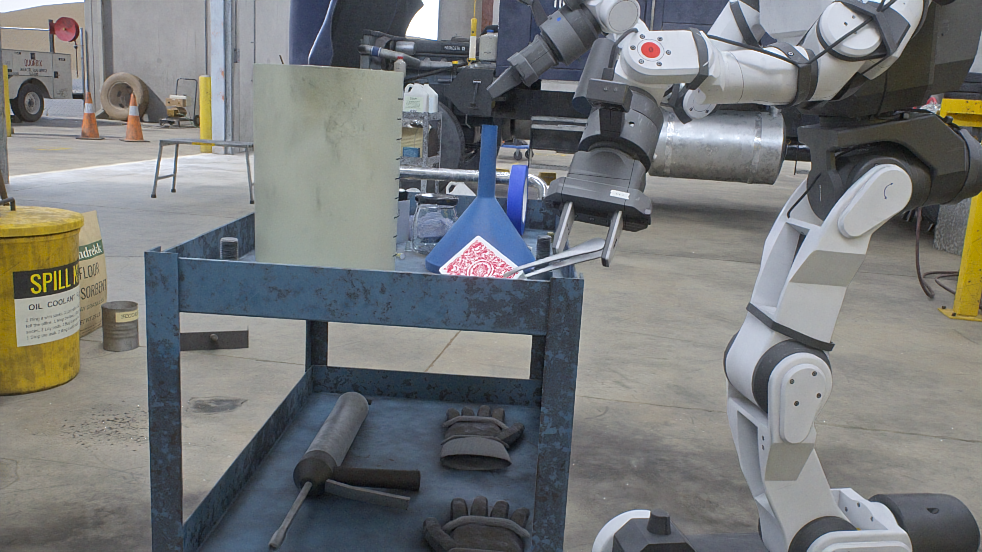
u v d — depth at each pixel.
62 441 2.551
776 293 1.570
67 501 2.201
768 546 1.664
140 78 18.591
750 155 7.732
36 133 13.932
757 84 1.071
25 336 2.851
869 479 2.614
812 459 1.549
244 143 7.654
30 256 2.809
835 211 1.424
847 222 1.420
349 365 3.388
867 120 1.423
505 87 1.545
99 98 18.846
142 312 3.963
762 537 1.682
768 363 1.473
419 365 3.438
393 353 3.573
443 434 1.527
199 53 18.251
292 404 1.548
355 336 3.781
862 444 2.887
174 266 0.916
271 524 1.185
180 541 0.981
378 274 0.914
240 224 1.199
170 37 18.295
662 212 8.606
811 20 1.356
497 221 1.187
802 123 8.266
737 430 1.617
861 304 4.995
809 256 1.437
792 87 1.075
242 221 1.207
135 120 13.372
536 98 8.659
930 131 1.438
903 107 1.405
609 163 1.000
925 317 4.764
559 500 0.953
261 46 12.931
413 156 6.827
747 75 1.065
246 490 1.278
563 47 1.510
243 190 8.423
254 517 1.201
